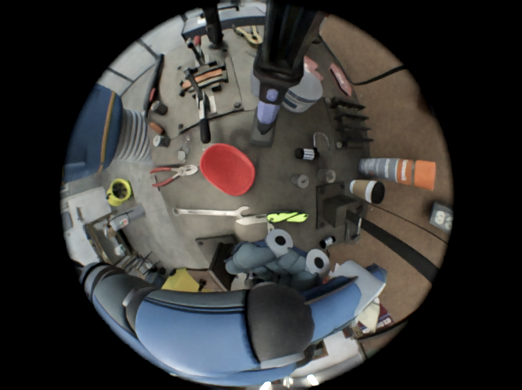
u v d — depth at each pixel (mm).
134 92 552
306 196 271
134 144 310
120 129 192
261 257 71
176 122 203
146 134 360
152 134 203
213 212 269
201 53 105
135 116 246
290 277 86
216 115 202
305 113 211
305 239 310
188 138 220
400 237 148
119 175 962
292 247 82
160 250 1385
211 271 185
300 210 281
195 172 239
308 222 293
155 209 1159
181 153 224
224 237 285
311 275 60
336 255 585
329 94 188
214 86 162
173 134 212
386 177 155
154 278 1206
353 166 249
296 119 216
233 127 220
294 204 276
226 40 113
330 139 229
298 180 218
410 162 76
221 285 202
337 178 259
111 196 682
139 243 1369
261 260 71
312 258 72
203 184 255
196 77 155
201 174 248
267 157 243
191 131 215
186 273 1358
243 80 181
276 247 78
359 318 193
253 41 110
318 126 220
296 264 71
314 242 317
